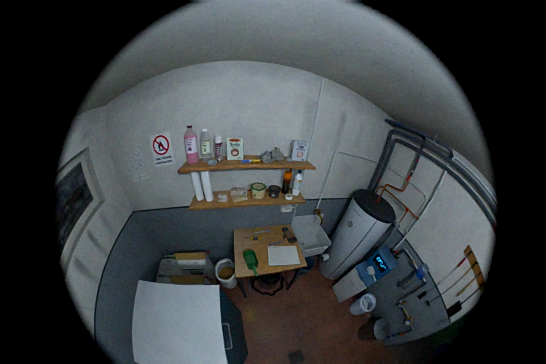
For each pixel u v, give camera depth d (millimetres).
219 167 712
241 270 1022
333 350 960
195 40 152
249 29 163
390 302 1036
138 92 308
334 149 1035
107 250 429
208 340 365
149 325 293
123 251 639
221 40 210
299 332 1204
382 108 751
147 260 1000
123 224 694
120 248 604
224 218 1247
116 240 568
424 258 723
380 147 1100
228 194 1014
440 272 478
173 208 1013
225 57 386
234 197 956
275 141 897
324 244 1554
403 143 846
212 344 354
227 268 1629
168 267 1186
